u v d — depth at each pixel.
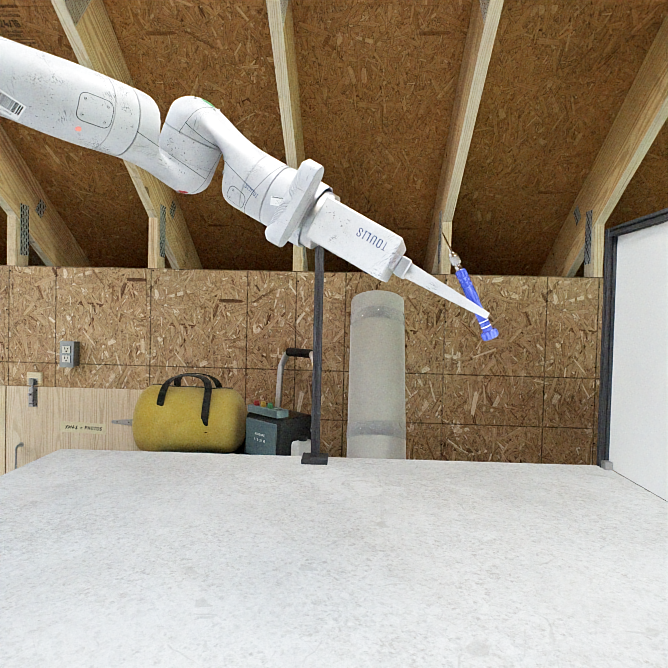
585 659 0.515
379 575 0.674
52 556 0.705
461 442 2.132
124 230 2.599
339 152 2.141
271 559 0.711
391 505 0.928
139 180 2.008
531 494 1.006
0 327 2.206
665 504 0.968
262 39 1.762
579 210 2.250
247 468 1.133
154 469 1.109
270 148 2.139
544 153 2.100
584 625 0.573
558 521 0.872
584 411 2.107
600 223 2.091
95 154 2.206
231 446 1.925
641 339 1.085
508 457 2.125
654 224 1.037
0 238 2.693
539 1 1.623
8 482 1.003
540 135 2.030
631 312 1.126
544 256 2.623
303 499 0.948
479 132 2.031
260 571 0.677
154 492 0.966
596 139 2.034
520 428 2.120
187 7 1.685
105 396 2.178
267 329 2.155
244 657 0.506
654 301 1.042
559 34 1.705
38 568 0.671
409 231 2.514
